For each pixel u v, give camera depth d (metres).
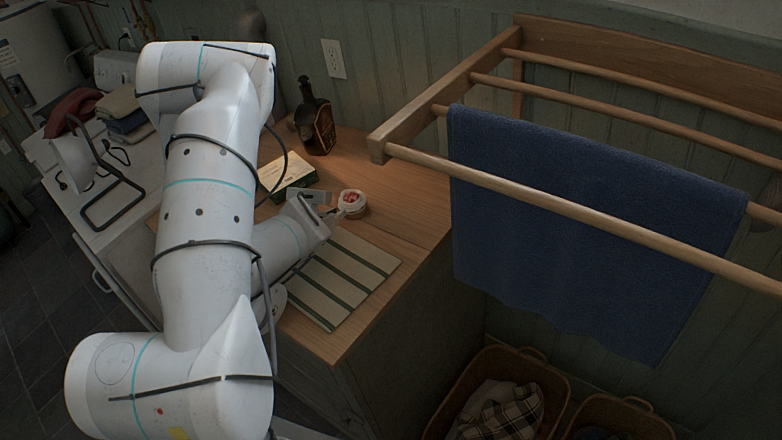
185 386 0.337
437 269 0.998
